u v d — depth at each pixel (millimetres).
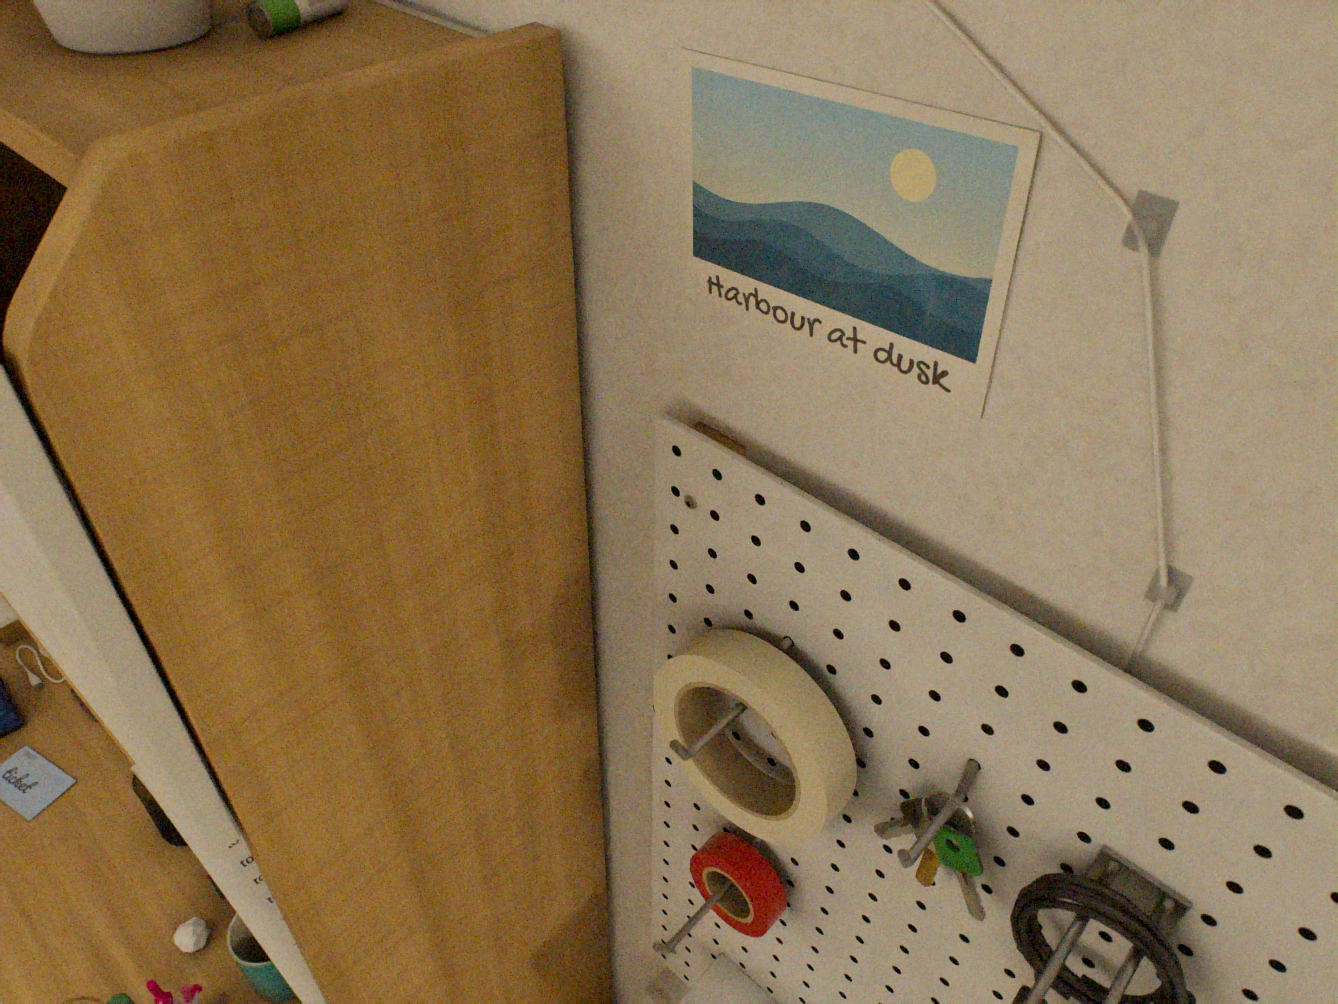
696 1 363
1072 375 332
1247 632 334
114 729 503
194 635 402
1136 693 350
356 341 396
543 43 399
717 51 368
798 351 413
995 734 411
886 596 416
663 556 520
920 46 313
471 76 380
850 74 335
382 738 527
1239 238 277
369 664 492
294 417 390
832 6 327
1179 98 270
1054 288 322
